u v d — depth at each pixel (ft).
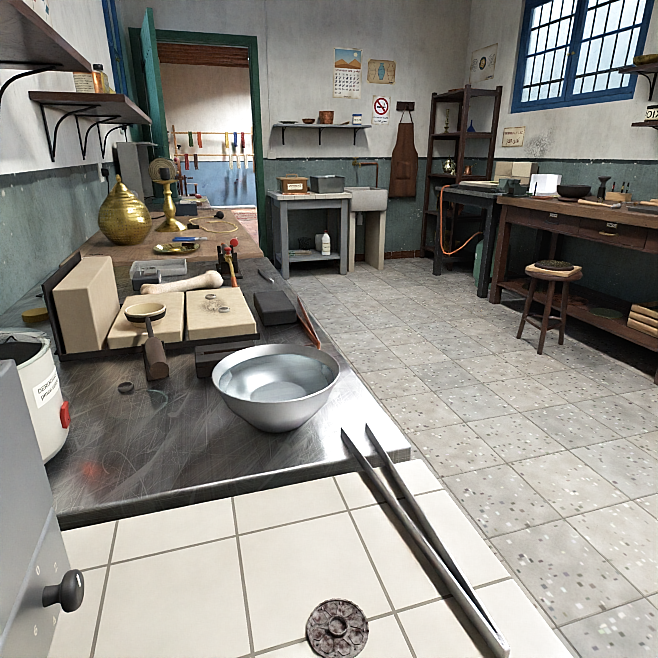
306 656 0.940
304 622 1.008
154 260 4.121
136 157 8.094
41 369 1.414
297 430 1.706
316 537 1.231
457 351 9.129
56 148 4.604
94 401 1.906
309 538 1.228
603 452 6.052
